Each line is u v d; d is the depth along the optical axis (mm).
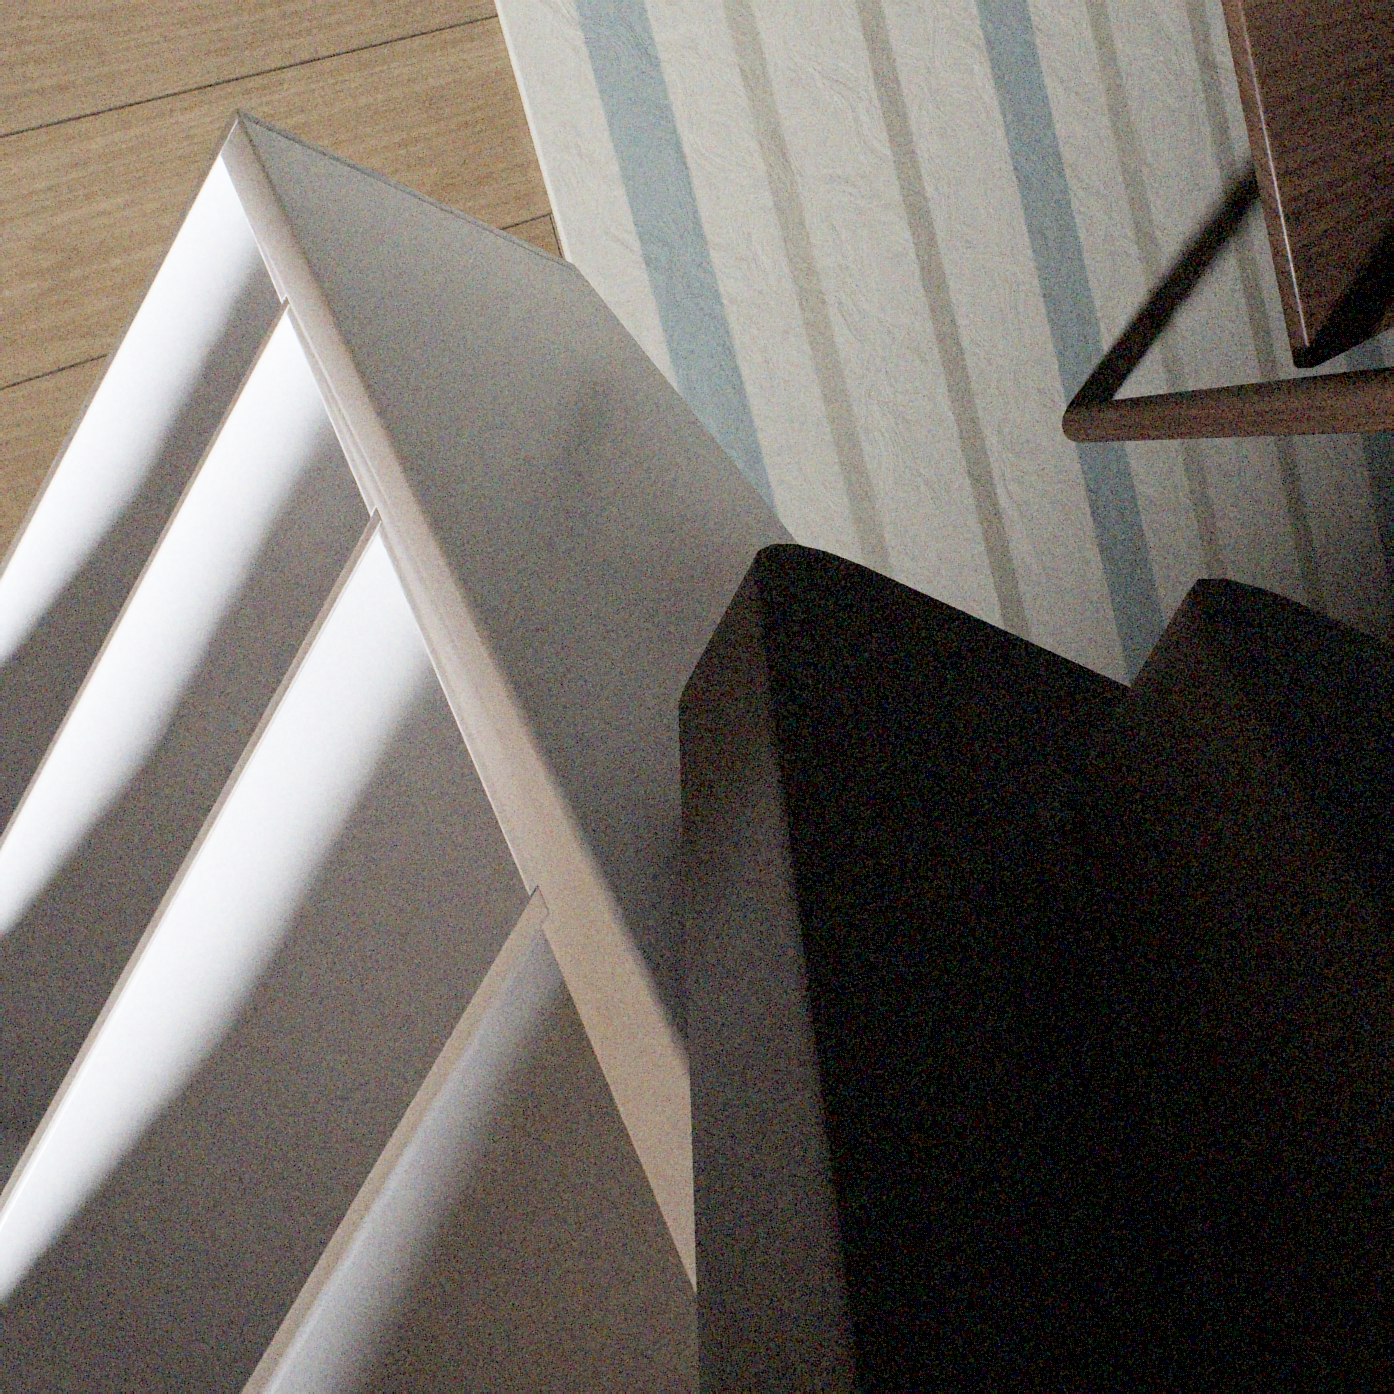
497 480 81
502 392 93
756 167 1071
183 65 882
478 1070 57
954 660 58
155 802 103
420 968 85
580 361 107
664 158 1034
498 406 91
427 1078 58
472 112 971
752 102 1069
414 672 79
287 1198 87
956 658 59
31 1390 86
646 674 70
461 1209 59
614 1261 62
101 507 123
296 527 100
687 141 1043
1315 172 1107
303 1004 83
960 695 56
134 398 121
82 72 855
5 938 103
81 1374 87
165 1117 83
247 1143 85
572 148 1000
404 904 83
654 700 68
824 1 1098
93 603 125
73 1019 107
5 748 127
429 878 83
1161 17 1266
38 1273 84
